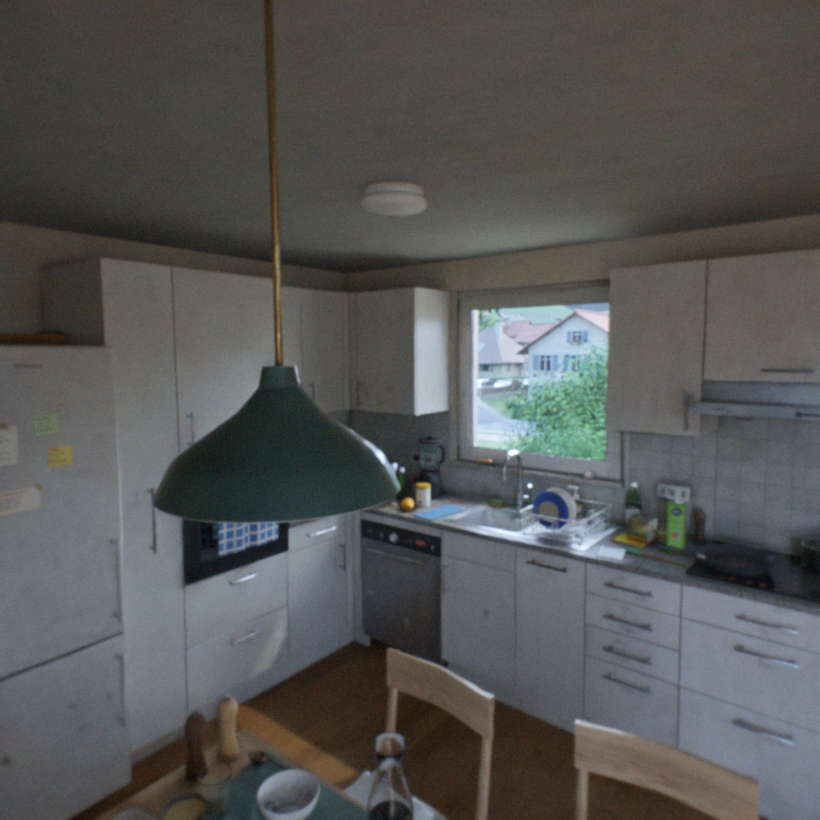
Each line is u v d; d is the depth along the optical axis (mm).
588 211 2434
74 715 2307
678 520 2646
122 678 2384
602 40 1108
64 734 2283
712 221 2655
